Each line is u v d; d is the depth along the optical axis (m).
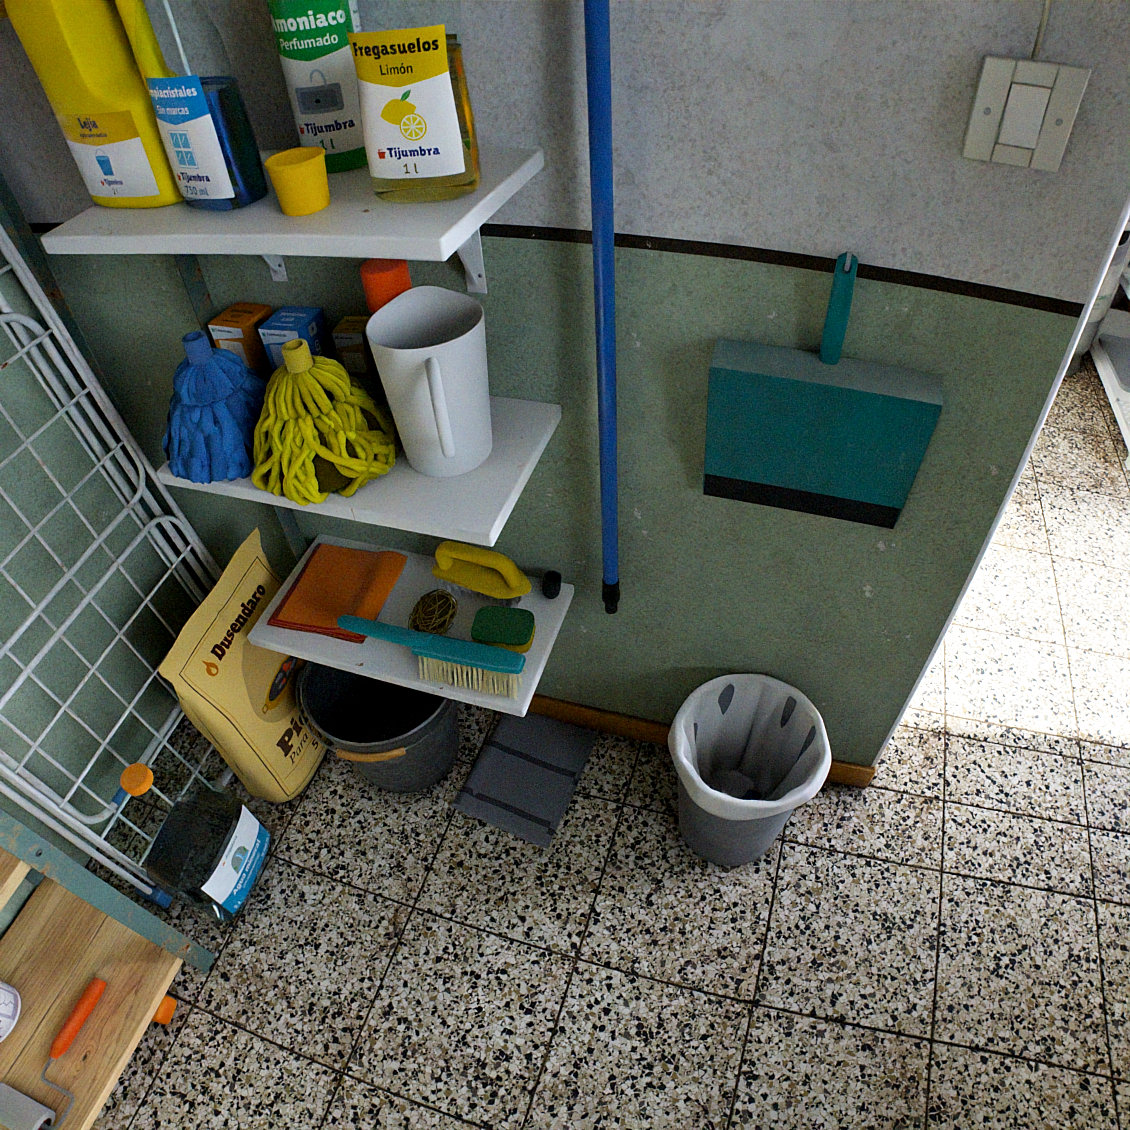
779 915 1.243
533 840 1.360
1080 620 1.648
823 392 0.773
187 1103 1.039
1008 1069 1.032
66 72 0.591
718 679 1.220
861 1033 1.094
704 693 1.215
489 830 1.378
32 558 1.119
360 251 0.588
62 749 1.237
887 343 0.767
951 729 1.475
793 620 1.128
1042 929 1.179
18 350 0.952
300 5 0.579
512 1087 1.067
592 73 0.608
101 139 0.634
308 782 1.443
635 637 1.271
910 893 1.250
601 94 0.621
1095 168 0.572
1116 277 2.090
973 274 0.681
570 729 1.516
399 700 1.557
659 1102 1.044
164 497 1.247
